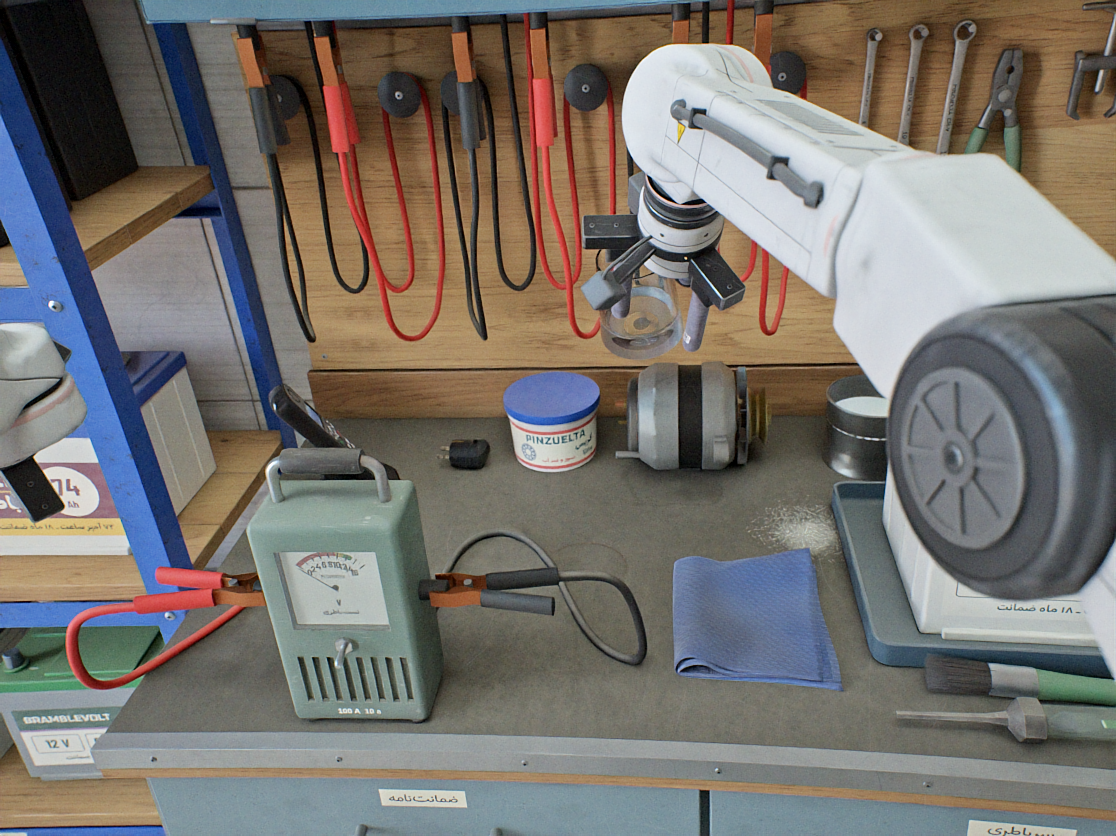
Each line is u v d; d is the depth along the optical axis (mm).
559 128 1058
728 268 750
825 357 1167
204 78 1088
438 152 1085
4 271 858
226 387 1291
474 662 865
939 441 348
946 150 1024
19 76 917
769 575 928
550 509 1066
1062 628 839
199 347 1264
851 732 775
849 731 775
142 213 971
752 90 593
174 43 1034
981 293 352
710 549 986
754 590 918
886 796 758
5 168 801
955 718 762
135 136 1130
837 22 982
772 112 526
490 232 1126
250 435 1298
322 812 856
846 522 1007
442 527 1049
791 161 473
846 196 427
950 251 368
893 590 911
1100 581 307
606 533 1020
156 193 1032
